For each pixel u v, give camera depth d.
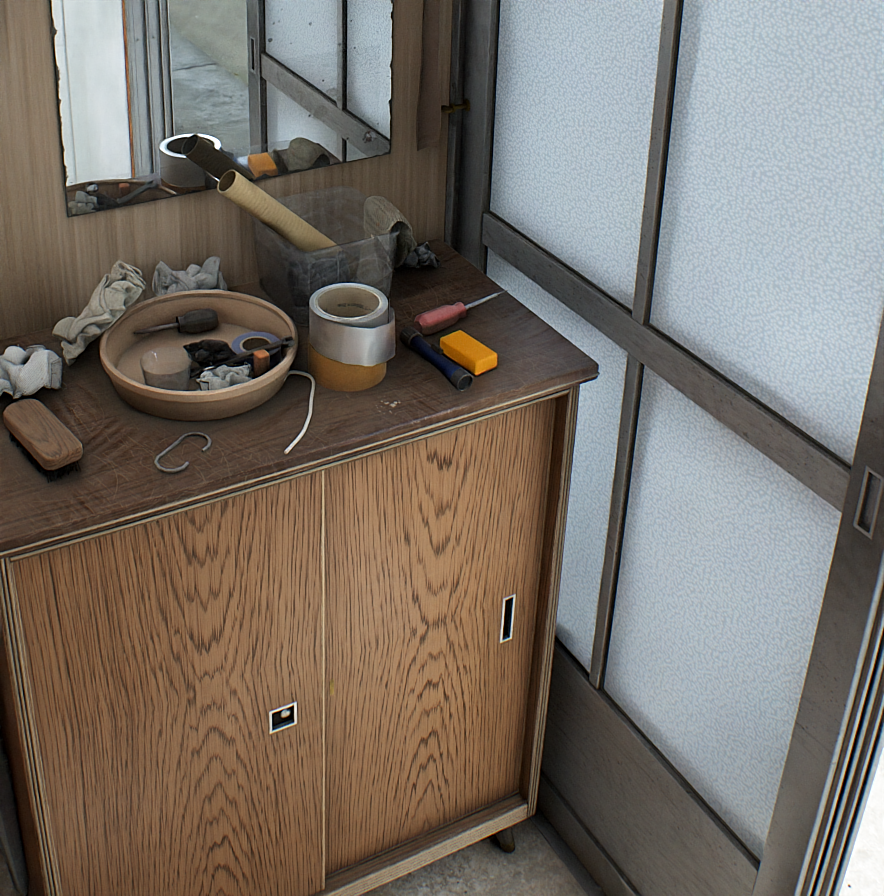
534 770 1.806
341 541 1.504
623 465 1.608
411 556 1.567
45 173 1.579
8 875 1.835
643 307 1.521
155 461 1.356
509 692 1.753
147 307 1.602
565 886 1.817
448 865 1.858
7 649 1.304
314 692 1.544
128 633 1.378
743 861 1.480
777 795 1.402
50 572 1.303
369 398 1.477
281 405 1.464
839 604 1.272
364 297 1.536
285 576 1.456
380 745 1.665
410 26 1.754
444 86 1.814
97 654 1.368
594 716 1.769
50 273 1.627
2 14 1.488
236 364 1.515
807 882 1.393
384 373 1.520
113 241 1.653
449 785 1.766
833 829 1.378
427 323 1.596
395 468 1.504
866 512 1.229
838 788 1.342
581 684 1.775
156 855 1.518
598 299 1.601
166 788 1.486
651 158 1.463
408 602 1.593
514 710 1.773
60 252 1.623
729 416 1.400
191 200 1.686
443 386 1.500
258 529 1.413
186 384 1.491
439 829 1.787
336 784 1.653
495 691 1.738
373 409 1.456
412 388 1.496
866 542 1.226
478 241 1.850
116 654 1.380
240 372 1.476
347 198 1.801
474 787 1.795
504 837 1.860
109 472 1.343
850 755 1.338
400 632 1.606
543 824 1.923
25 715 1.342
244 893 1.618
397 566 1.562
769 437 1.344
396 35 1.749
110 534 1.322
